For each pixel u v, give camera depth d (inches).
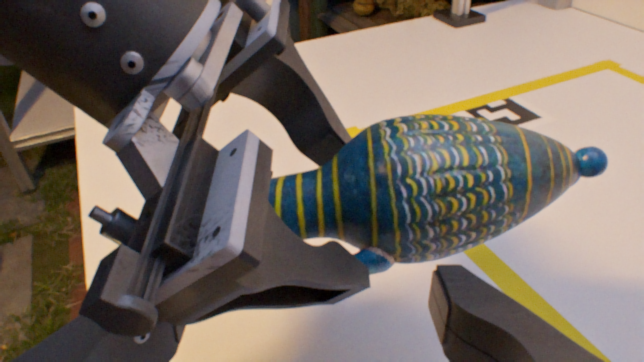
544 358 4.36
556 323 11.44
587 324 11.38
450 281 5.58
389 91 21.71
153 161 4.82
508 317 4.94
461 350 5.26
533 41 25.91
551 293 12.18
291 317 11.95
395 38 27.00
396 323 11.67
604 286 12.27
